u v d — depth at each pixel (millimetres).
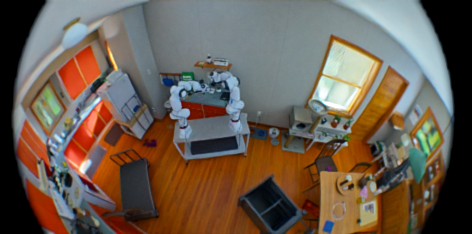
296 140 2664
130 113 2196
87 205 816
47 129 1002
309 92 2054
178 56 2153
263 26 1521
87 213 707
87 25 726
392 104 1513
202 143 2296
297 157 2431
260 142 2686
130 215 1267
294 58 1731
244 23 1550
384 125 1860
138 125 2446
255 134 2815
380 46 991
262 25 1514
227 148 2266
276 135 2662
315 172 2186
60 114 1465
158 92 2677
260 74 2081
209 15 1545
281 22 1414
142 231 1383
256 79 2166
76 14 230
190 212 1767
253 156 2480
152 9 1511
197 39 1860
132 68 1980
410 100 1105
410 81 906
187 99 2276
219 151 2298
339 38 1259
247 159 2440
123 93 2017
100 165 2085
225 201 1923
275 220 1562
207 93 2382
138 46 1785
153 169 2227
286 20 1373
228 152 2298
